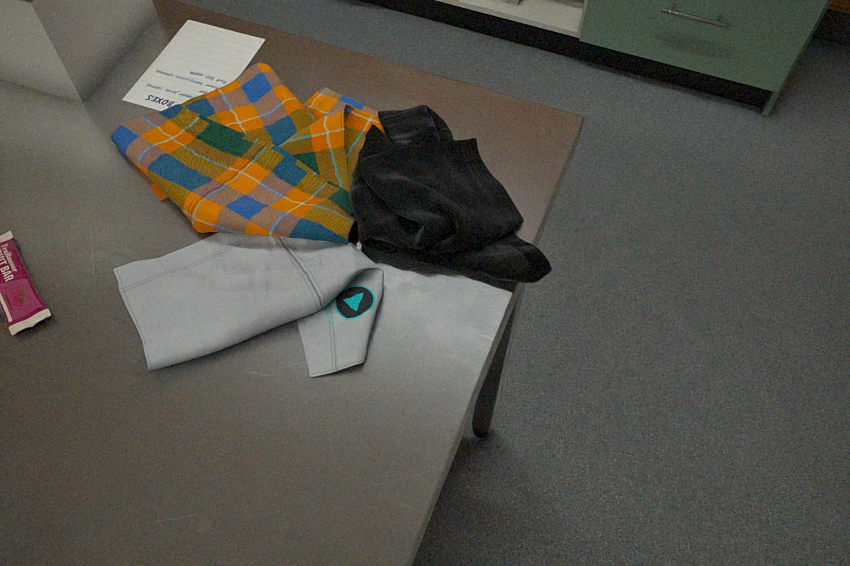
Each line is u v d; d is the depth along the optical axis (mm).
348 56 863
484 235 697
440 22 2275
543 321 1710
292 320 662
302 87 835
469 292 690
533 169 772
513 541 1444
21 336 661
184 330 651
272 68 851
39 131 795
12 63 803
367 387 638
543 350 1669
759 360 1660
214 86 834
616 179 1942
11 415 621
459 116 812
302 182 749
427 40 2230
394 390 636
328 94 825
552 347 1673
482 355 655
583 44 2143
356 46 2212
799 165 1973
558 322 1708
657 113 2073
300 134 768
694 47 1955
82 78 806
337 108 813
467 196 731
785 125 2052
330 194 739
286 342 660
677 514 1475
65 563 558
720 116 2069
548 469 1522
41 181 758
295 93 829
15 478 592
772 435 1565
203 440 611
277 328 668
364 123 799
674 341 1684
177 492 587
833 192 1924
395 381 641
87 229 726
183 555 562
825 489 1504
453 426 619
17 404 626
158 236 722
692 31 1920
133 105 817
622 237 1841
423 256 701
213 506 582
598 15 1987
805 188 1931
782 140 2021
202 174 743
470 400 632
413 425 619
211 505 582
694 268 1793
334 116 774
